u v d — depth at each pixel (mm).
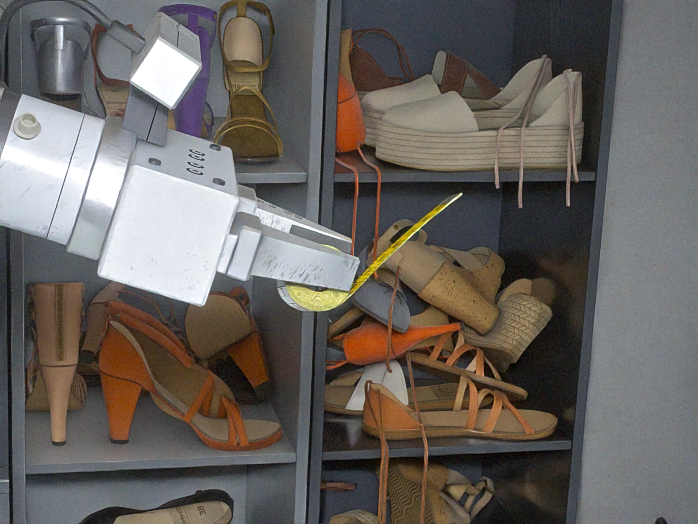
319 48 1831
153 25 782
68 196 756
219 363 2141
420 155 1910
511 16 2229
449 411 2091
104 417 2048
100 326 2051
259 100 2005
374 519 2223
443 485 2253
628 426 2528
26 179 752
